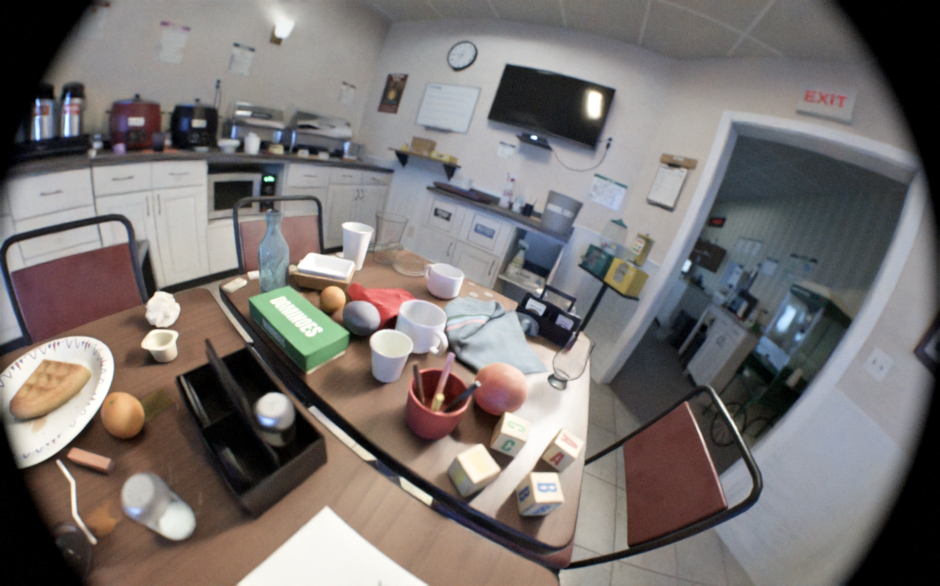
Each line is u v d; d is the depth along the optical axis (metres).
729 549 0.668
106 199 0.573
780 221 1.824
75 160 0.354
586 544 0.756
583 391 0.493
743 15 0.500
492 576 0.177
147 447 0.142
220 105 1.220
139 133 0.679
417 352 0.450
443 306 0.633
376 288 0.609
